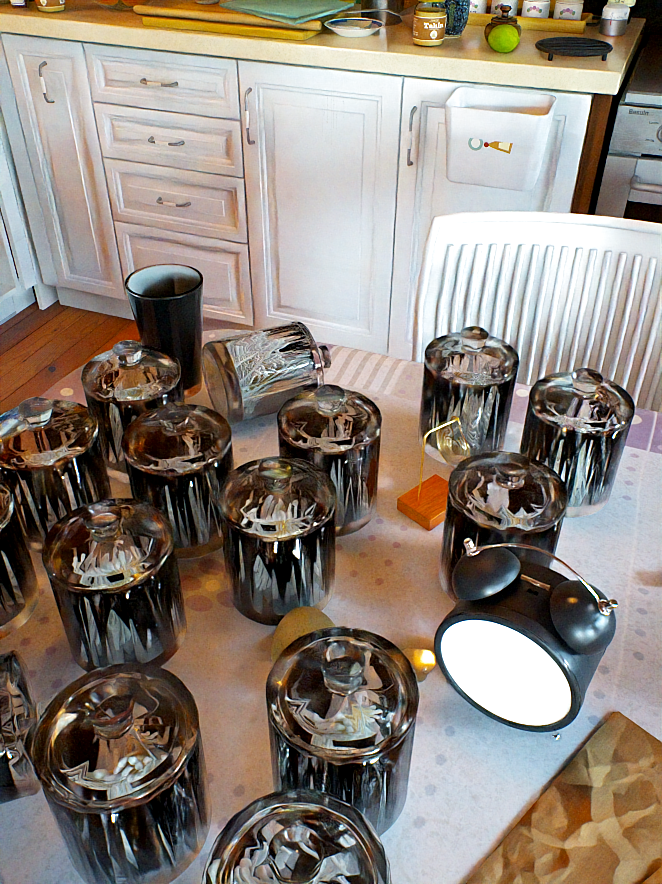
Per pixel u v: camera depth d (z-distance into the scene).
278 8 1.970
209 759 0.613
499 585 0.578
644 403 1.207
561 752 0.620
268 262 2.305
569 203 1.899
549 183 1.895
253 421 0.959
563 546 0.796
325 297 2.297
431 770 0.607
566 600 0.559
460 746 0.623
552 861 0.554
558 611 0.558
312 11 1.944
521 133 1.731
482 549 0.590
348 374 1.036
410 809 0.583
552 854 0.558
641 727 0.638
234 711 0.646
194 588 0.749
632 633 0.711
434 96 1.873
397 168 2.008
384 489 0.862
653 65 1.883
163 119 2.164
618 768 0.608
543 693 0.585
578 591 0.562
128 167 2.291
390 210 2.073
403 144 1.963
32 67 2.227
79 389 0.996
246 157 2.138
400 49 1.858
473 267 1.166
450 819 0.578
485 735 0.631
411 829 0.572
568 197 1.892
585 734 0.632
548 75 1.740
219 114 2.096
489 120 1.737
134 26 2.035
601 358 1.200
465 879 0.546
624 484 0.871
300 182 2.122
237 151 2.137
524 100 1.800
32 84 2.262
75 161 2.347
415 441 0.930
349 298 2.269
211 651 0.692
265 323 2.428
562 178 1.873
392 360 1.046
